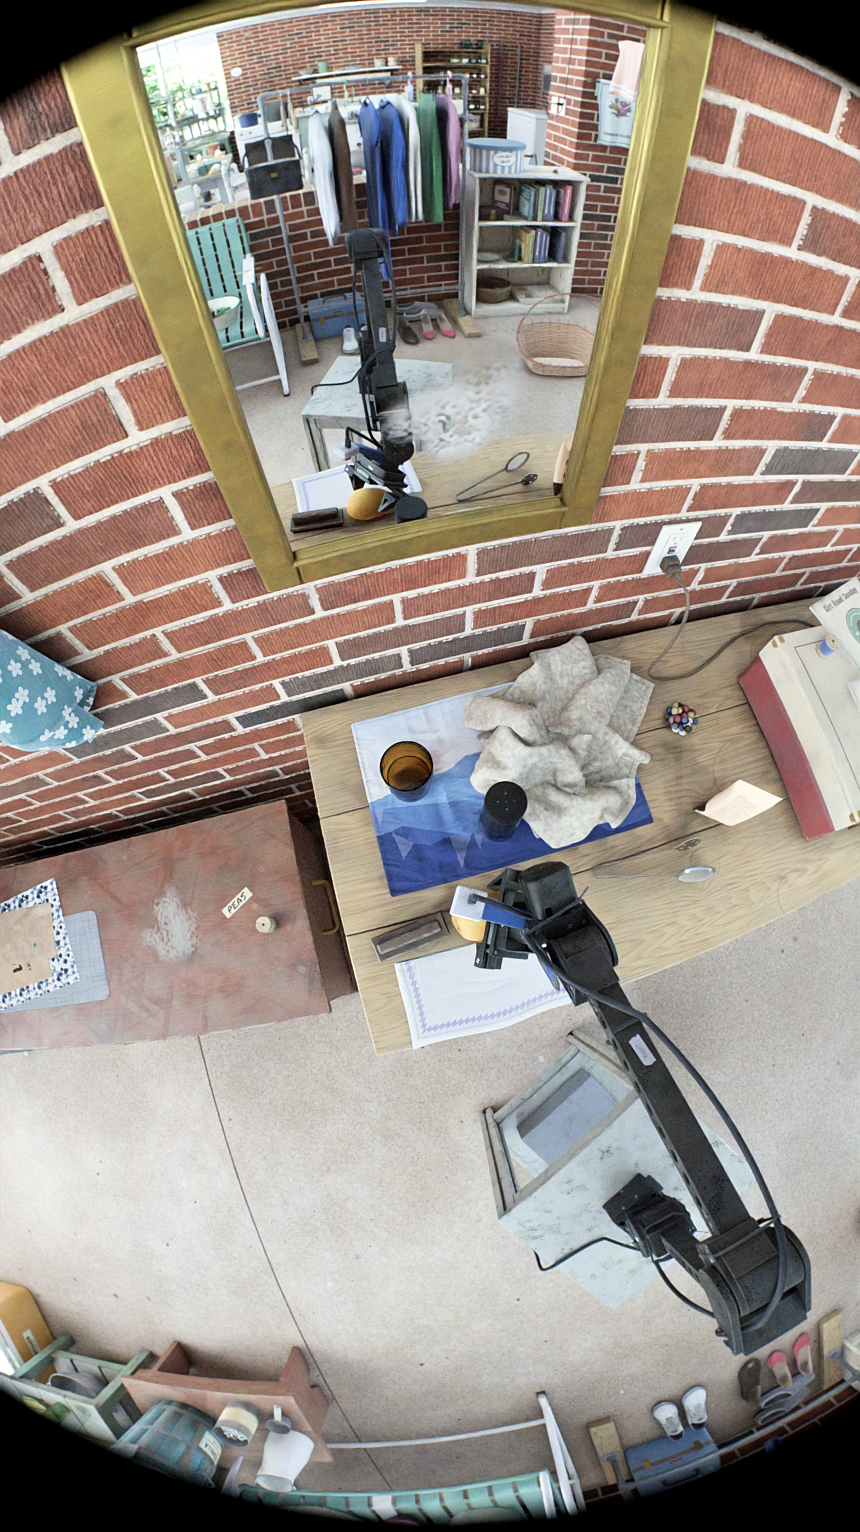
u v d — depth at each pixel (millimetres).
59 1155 1198
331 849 858
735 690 951
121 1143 1241
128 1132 1257
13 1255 995
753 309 383
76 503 425
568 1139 1076
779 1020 1365
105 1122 1263
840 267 321
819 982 1398
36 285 225
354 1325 1030
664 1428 727
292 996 990
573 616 907
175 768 1031
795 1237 265
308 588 672
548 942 583
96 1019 956
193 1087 1329
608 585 842
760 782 885
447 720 934
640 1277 625
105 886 1065
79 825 1161
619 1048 472
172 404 375
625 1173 712
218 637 700
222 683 808
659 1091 423
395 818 875
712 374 467
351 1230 1173
